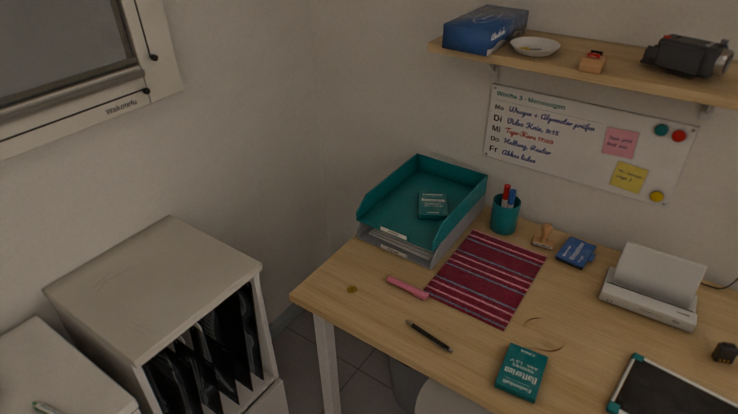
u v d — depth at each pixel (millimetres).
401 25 1477
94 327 1086
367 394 1857
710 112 1119
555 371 1068
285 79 1663
